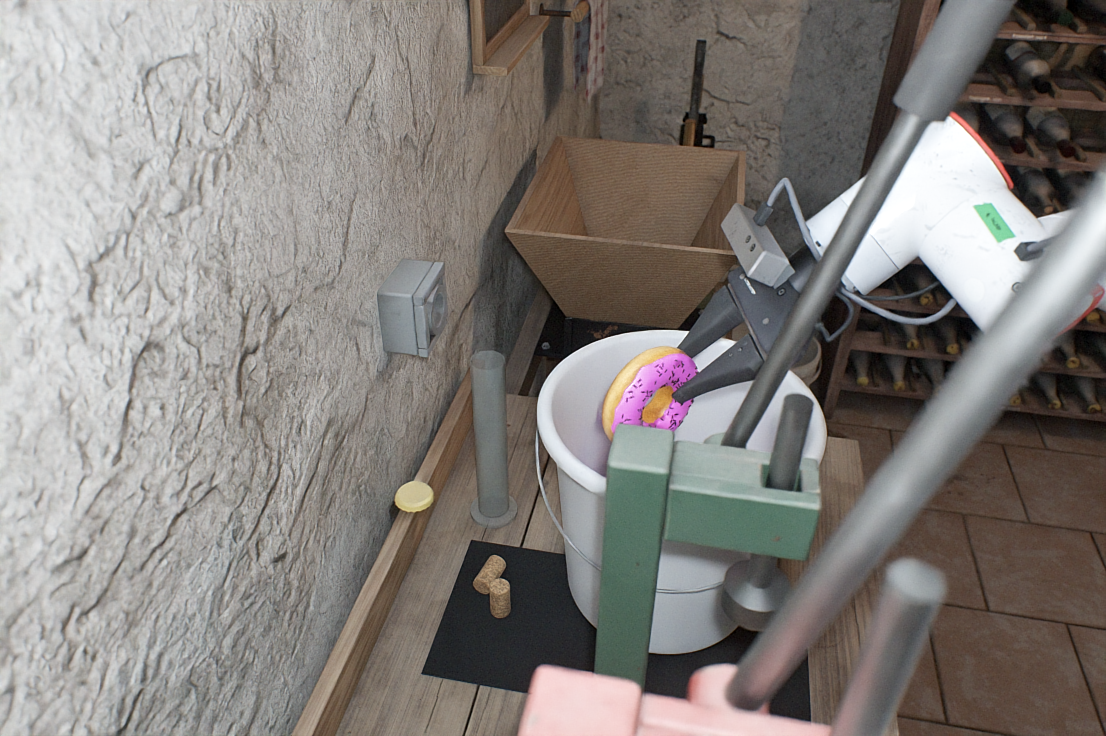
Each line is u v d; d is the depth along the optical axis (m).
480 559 1.076
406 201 1.008
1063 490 2.422
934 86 0.411
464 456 1.238
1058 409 2.514
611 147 1.632
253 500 0.729
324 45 0.754
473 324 1.391
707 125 2.535
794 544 0.539
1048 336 0.212
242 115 0.634
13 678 0.476
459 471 1.212
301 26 0.715
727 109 2.499
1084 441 2.598
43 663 0.499
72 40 0.461
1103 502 2.385
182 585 0.647
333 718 0.872
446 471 1.187
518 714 0.906
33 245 0.448
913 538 2.265
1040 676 1.927
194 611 0.666
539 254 1.352
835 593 0.278
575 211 1.629
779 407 0.949
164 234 0.555
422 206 1.066
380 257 0.945
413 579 1.052
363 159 0.864
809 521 0.525
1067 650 1.984
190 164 0.573
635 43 2.431
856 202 0.462
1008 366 0.219
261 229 0.685
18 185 0.435
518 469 1.217
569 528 0.924
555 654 0.963
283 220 0.722
